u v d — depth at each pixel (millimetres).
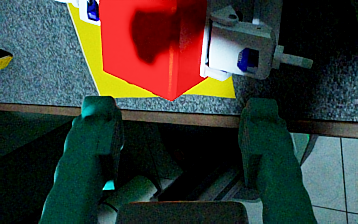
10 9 545
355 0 262
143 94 472
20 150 1538
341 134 351
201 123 442
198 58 280
